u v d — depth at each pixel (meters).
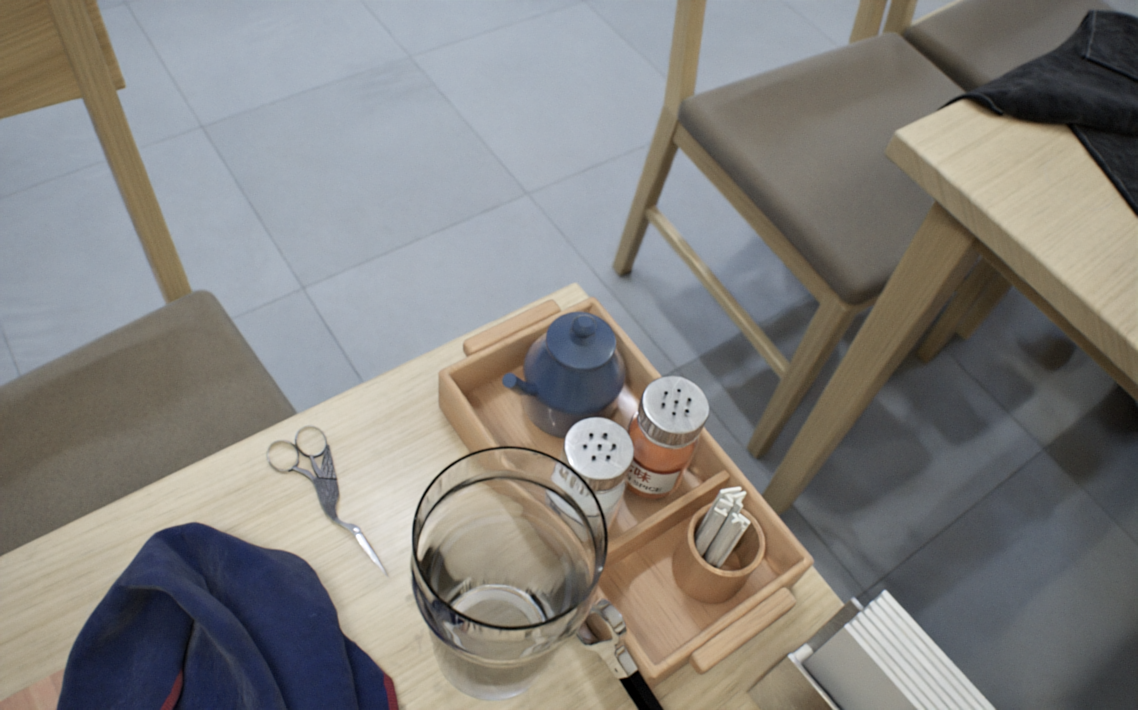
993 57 1.387
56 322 1.433
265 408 0.894
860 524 1.386
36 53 0.759
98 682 0.459
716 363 1.532
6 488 0.814
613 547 0.512
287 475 0.554
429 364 0.612
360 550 0.532
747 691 0.509
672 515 0.532
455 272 1.582
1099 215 0.778
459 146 1.763
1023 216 0.765
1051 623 1.323
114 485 0.829
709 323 1.580
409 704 0.485
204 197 1.618
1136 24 0.951
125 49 1.826
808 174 1.178
